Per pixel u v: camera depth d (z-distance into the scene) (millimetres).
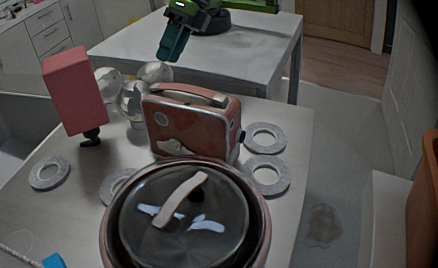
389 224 104
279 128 475
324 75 2060
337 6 2199
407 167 1017
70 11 2349
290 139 459
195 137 414
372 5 1886
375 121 1538
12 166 940
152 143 489
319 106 1798
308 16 2510
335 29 2385
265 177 417
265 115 518
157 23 936
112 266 262
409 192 102
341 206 1216
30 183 522
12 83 921
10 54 1975
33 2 2203
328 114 1717
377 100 1674
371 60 2095
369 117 1582
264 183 410
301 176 398
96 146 565
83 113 484
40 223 456
